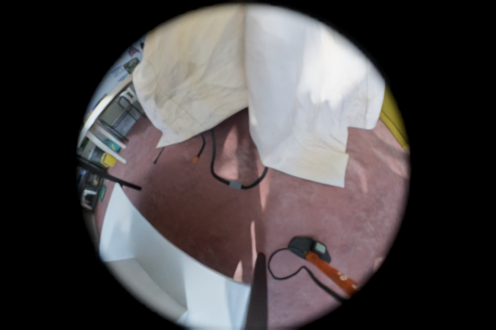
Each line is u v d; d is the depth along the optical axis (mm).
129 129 1581
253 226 466
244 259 403
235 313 151
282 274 340
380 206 323
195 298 182
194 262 241
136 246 280
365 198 377
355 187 420
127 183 577
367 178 414
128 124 1529
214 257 425
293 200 480
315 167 514
